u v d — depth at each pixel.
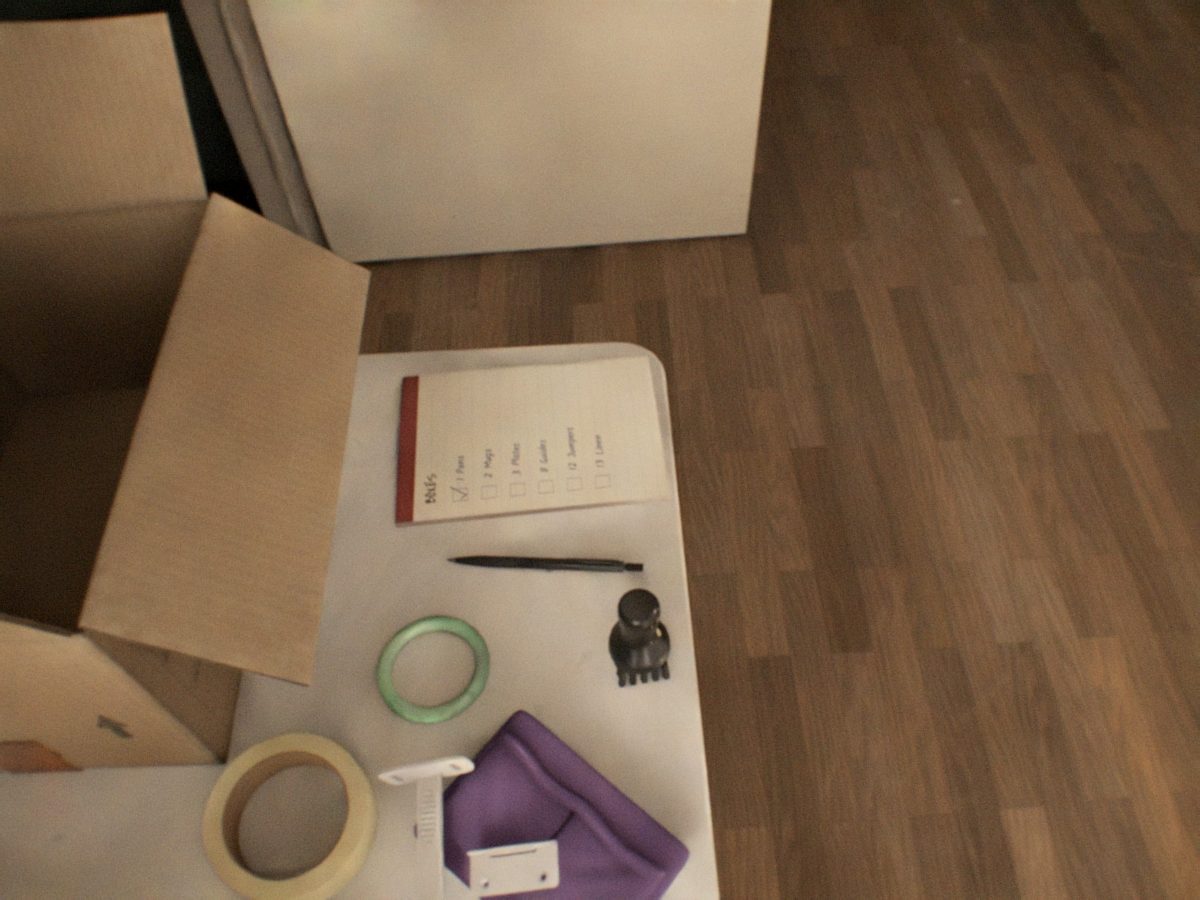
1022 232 1.976
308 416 0.588
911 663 1.398
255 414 0.561
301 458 0.567
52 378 0.764
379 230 1.901
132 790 0.579
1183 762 1.288
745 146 1.804
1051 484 1.584
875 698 1.367
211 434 0.533
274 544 0.525
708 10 1.572
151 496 0.489
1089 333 1.793
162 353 0.537
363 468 0.727
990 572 1.486
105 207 0.630
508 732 0.569
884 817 1.264
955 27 2.496
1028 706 1.351
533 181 1.832
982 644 1.413
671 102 1.713
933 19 2.523
